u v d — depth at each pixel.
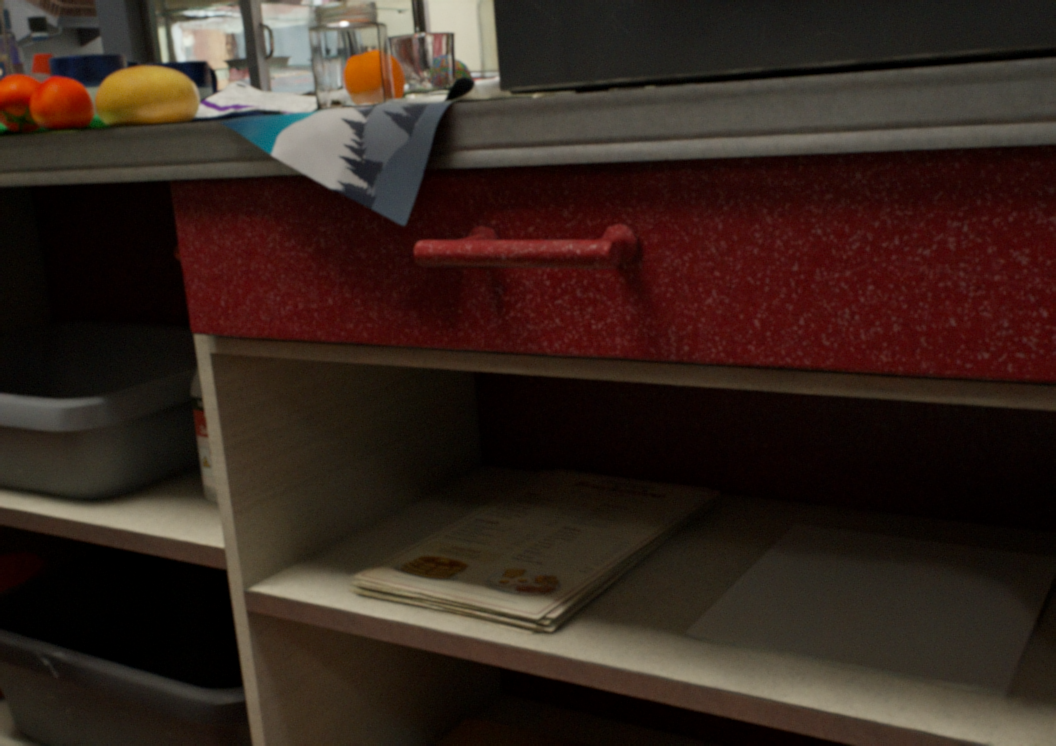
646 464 1.373
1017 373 0.705
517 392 1.445
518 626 1.028
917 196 0.711
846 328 0.753
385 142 0.880
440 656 1.446
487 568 1.122
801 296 0.764
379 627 1.066
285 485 1.195
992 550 1.107
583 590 1.060
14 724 1.586
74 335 1.801
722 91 0.746
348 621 1.085
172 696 1.265
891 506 1.231
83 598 1.663
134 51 3.965
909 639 0.945
